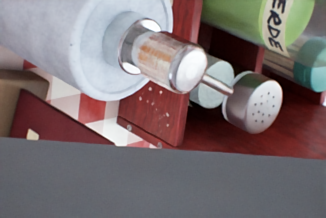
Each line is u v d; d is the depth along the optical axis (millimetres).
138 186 80
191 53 438
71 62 457
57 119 519
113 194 78
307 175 85
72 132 509
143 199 78
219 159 88
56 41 461
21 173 82
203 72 450
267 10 541
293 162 88
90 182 81
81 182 80
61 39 458
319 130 663
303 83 653
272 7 538
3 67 558
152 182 81
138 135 631
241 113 587
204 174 84
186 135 626
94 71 470
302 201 79
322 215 77
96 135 495
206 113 668
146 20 462
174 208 76
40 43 473
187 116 658
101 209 75
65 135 514
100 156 87
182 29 578
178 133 601
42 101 530
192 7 567
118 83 486
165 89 601
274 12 537
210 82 464
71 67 459
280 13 534
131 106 631
